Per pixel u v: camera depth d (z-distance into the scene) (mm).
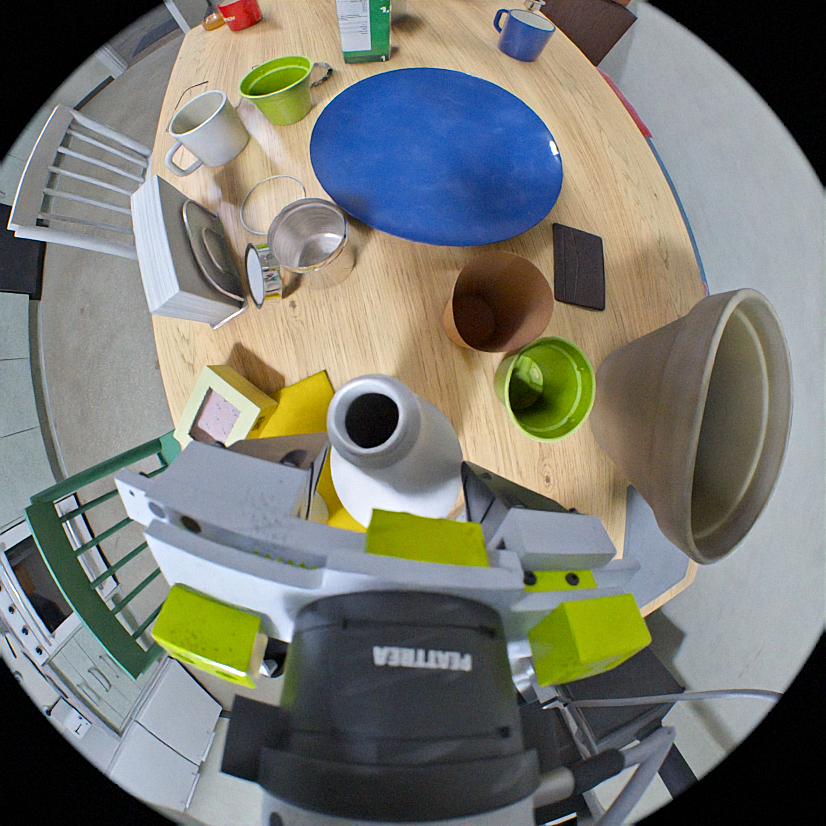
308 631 57
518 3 225
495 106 283
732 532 185
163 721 779
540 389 349
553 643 64
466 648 51
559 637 63
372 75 278
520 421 293
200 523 69
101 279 954
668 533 185
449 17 247
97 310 976
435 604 59
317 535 76
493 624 61
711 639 664
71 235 323
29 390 819
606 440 304
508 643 80
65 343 978
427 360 344
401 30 255
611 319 345
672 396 169
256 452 105
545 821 55
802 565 286
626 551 398
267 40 241
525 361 344
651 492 194
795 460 398
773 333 152
